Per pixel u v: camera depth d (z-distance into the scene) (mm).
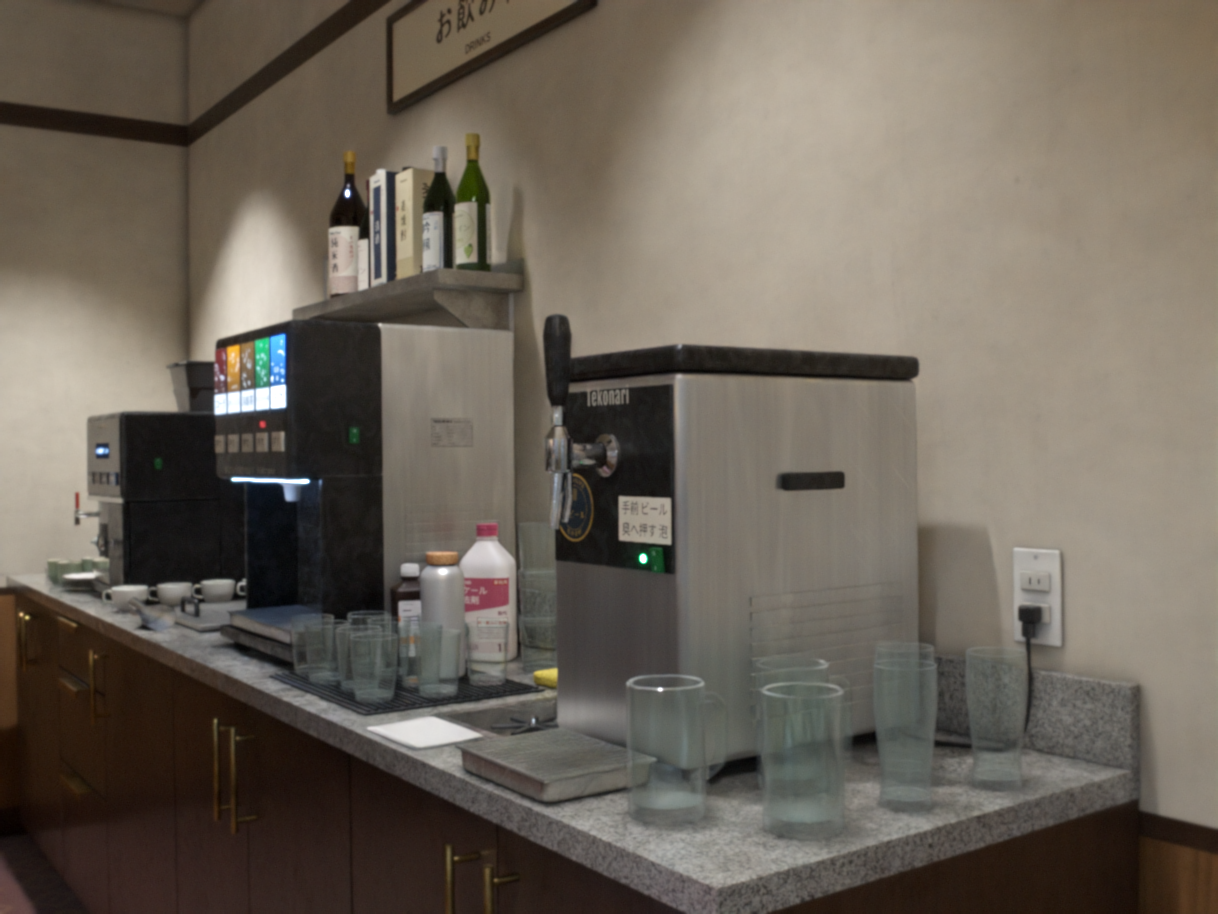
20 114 4184
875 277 1775
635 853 1163
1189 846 1388
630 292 2264
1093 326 1487
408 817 1618
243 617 2394
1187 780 1391
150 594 3155
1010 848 1297
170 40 4479
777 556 1466
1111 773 1417
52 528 4234
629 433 1456
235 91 4068
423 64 2923
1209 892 1368
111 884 2977
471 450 2360
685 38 2126
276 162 3756
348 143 3308
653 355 1418
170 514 3187
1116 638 1465
